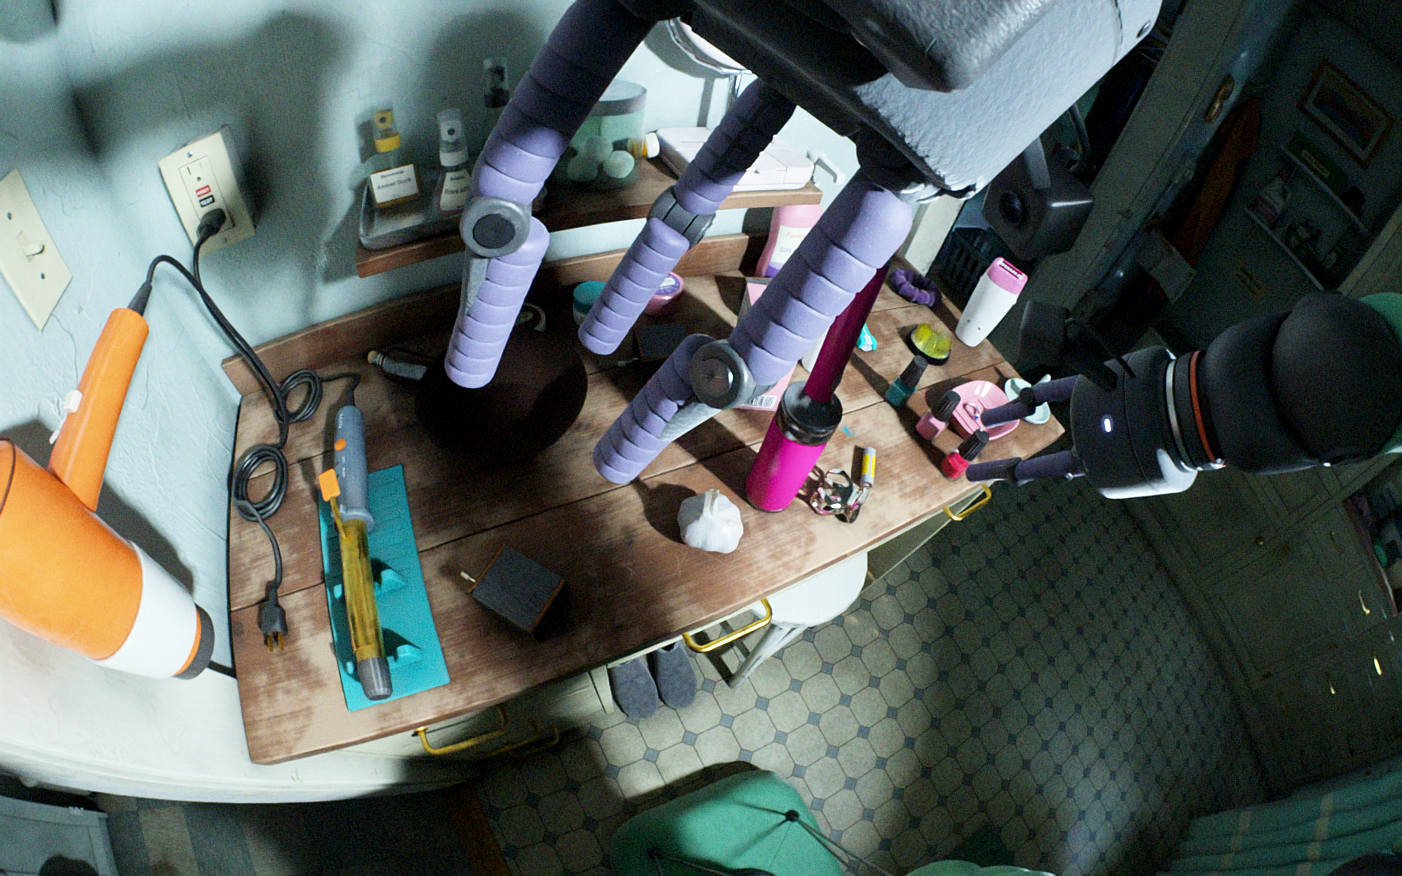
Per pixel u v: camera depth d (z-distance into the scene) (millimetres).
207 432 391
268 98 260
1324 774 714
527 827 896
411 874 760
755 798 873
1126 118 2818
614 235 596
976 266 2016
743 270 725
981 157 57
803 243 81
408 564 397
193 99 210
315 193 360
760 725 1126
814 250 79
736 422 554
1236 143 895
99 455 147
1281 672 1041
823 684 1206
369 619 331
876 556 1157
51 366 150
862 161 68
